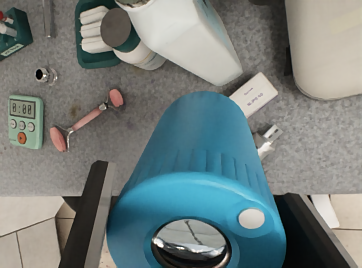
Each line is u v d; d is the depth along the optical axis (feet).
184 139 0.373
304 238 0.317
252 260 0.321
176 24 0.565
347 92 0.865
